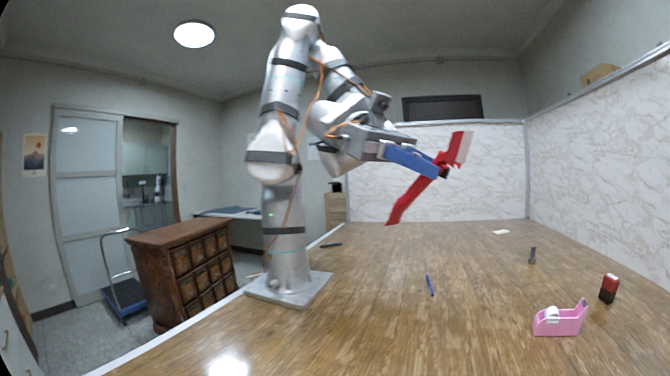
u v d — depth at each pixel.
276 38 1.957
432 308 0.466
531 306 0.361
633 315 0.134
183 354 0.284
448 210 1.350
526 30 1.448
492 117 2.139
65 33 0.569
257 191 3.163
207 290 1.468
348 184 1.555
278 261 0.562
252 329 0.409
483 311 0.405
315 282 0.626
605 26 0.487
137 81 1.803
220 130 3.357
